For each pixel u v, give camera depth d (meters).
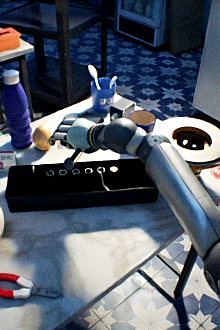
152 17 3.334
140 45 3.486
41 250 0.699
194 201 0.554
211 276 0.488
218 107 2.216
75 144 0.763
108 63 3.107
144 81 2.847
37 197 0.747
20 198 0.742
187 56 3.310
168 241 0.731
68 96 2.151
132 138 0.661
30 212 0.779
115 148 0.677
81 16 2.143
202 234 0.527
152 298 1.370
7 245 0.705
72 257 0.689
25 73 1.644
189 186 0.573
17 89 0.841
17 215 0.770
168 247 1.573
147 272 1.468
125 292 1.390
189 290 1.400
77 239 0.725
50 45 3.434
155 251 0.707
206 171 0.905
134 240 0.727
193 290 1.400
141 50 3.379
